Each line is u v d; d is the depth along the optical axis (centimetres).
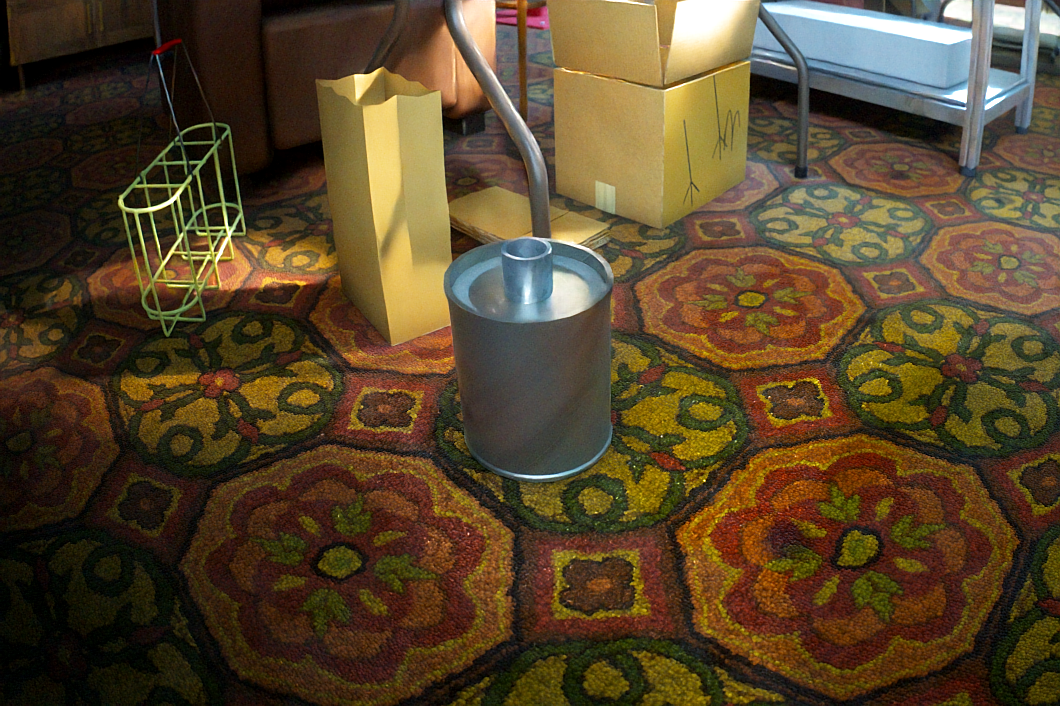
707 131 129.0
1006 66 252.0
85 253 92.7
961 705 29.7
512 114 88.5
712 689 37.2
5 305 69.1
